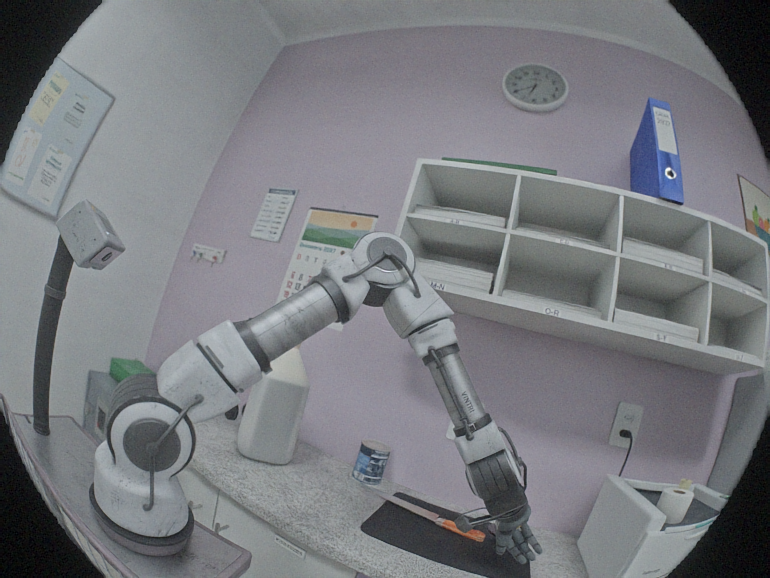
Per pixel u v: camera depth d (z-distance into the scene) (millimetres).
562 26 1124
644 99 949
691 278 581
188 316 1385
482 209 1012
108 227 467
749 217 699
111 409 310
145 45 989
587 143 995
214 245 1435
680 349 572
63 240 368
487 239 819
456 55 1277
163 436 318
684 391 714
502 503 445
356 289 495
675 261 611
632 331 599
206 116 1457
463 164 823
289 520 560
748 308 543
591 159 978
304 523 568
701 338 546
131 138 1127
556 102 1032
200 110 1412
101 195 1075
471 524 438
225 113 1557
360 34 1530
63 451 366
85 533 199
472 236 832
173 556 309
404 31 1429
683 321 660
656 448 705
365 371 1055
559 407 842
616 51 1031
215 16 1245
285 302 476
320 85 1495
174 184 1411
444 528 686
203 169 1543
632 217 734
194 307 1384
